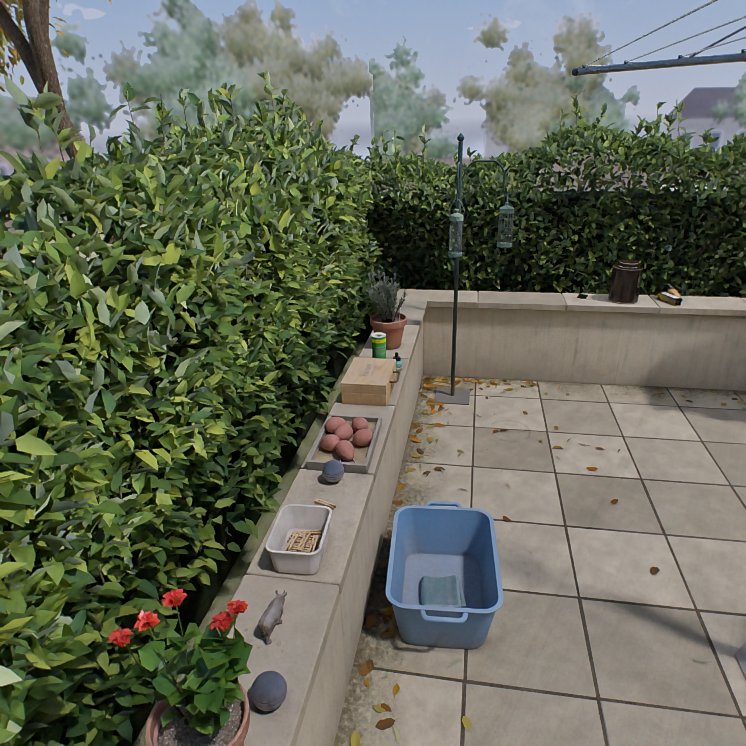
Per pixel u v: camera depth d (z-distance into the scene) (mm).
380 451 2011
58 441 973
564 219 3828
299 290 2375
